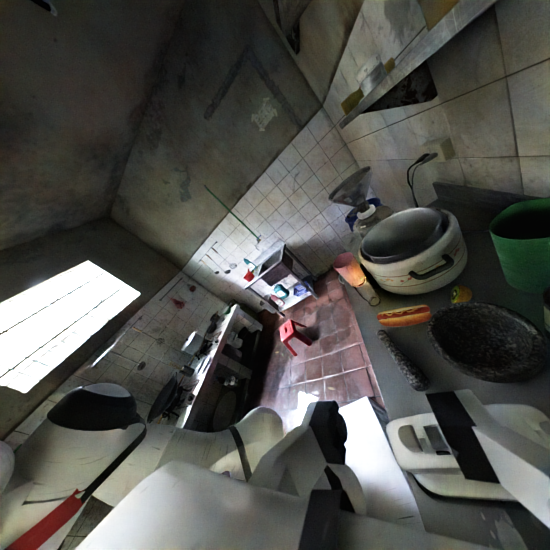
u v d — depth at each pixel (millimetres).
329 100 1226
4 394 1099
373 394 1075
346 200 1034
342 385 1256
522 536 210
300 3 432
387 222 636
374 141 1034
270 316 2793
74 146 1319
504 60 310
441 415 51
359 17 530
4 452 157
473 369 286
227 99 1482
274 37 1233
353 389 1181
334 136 1563
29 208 1377
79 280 3718
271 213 2078
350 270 678
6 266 1400
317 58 957
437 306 482
